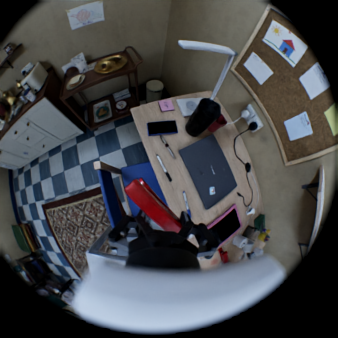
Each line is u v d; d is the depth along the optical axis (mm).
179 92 1163
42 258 574
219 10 210
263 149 444
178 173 504
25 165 1086
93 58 783
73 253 797
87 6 244
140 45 851
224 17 230
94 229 977
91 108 1296
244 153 554
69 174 1151
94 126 1198
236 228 403
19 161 860
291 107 200
